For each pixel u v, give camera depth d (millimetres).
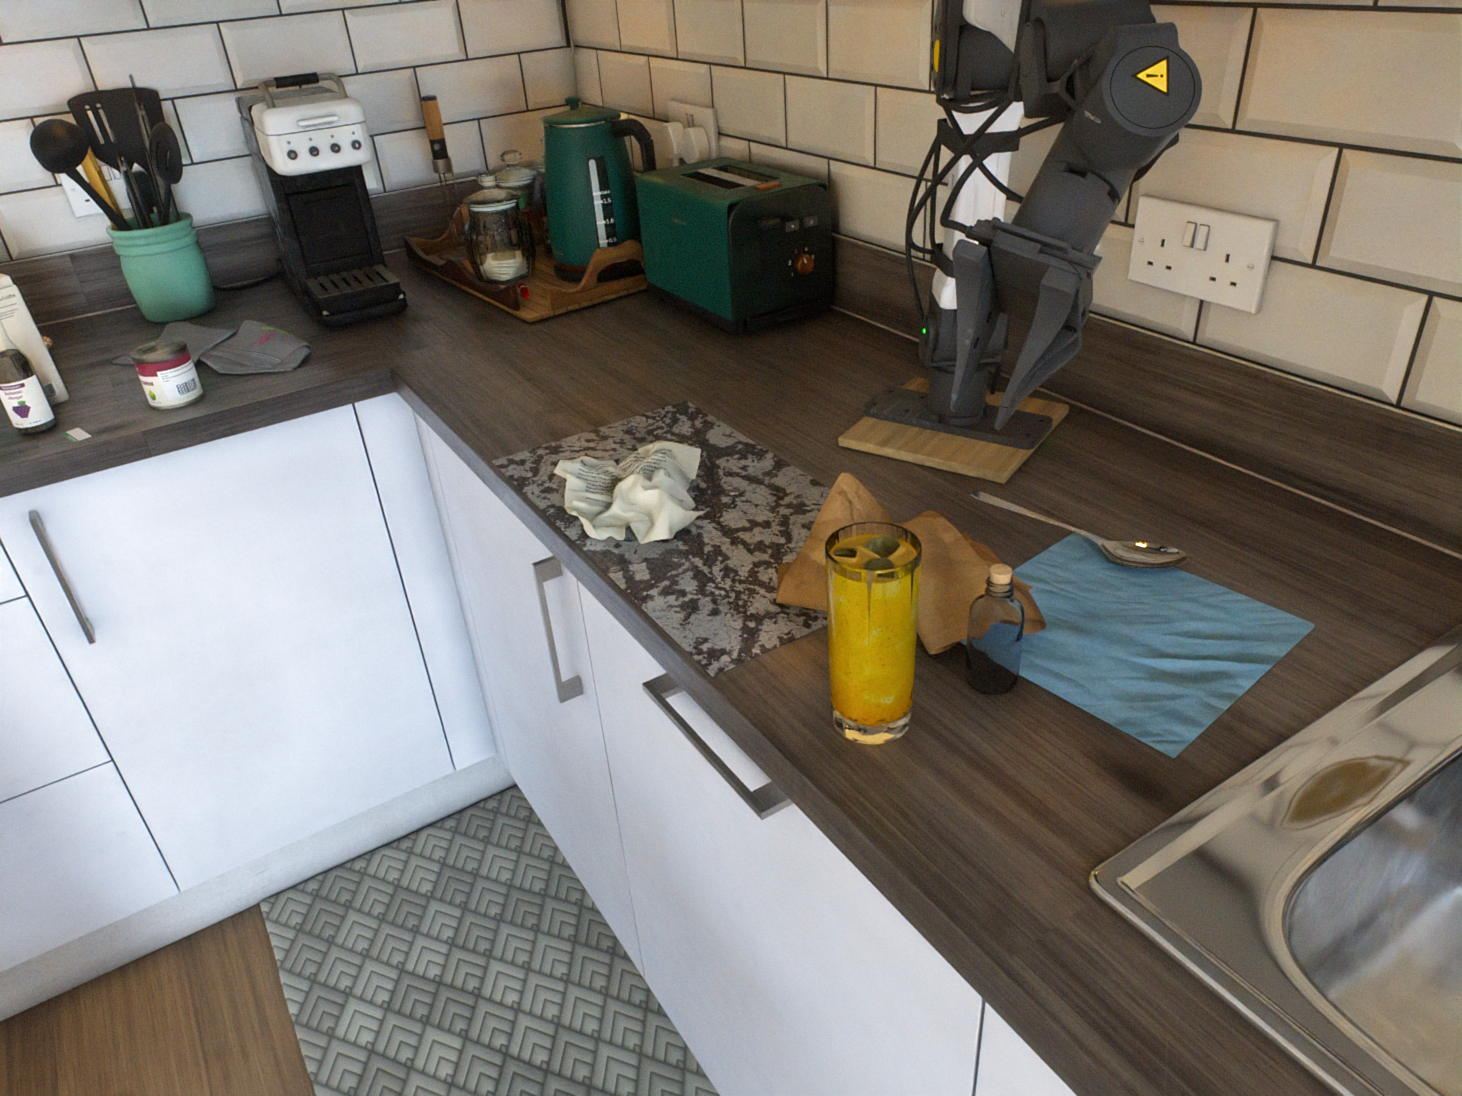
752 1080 1142
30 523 1265
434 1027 1560
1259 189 929
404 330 1561
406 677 1683
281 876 1793
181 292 1651
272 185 1560
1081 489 1016
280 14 1714
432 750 1773
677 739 975
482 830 1892
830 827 693
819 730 744
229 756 1572
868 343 1390
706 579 920
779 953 930
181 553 1407
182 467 1361
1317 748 693
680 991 1286
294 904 1774
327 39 1761
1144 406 1104
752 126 1565
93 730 1443
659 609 885
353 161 1491
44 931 1530
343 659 1608
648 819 1151
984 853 639
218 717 1536
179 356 1336
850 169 1407
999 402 1175
